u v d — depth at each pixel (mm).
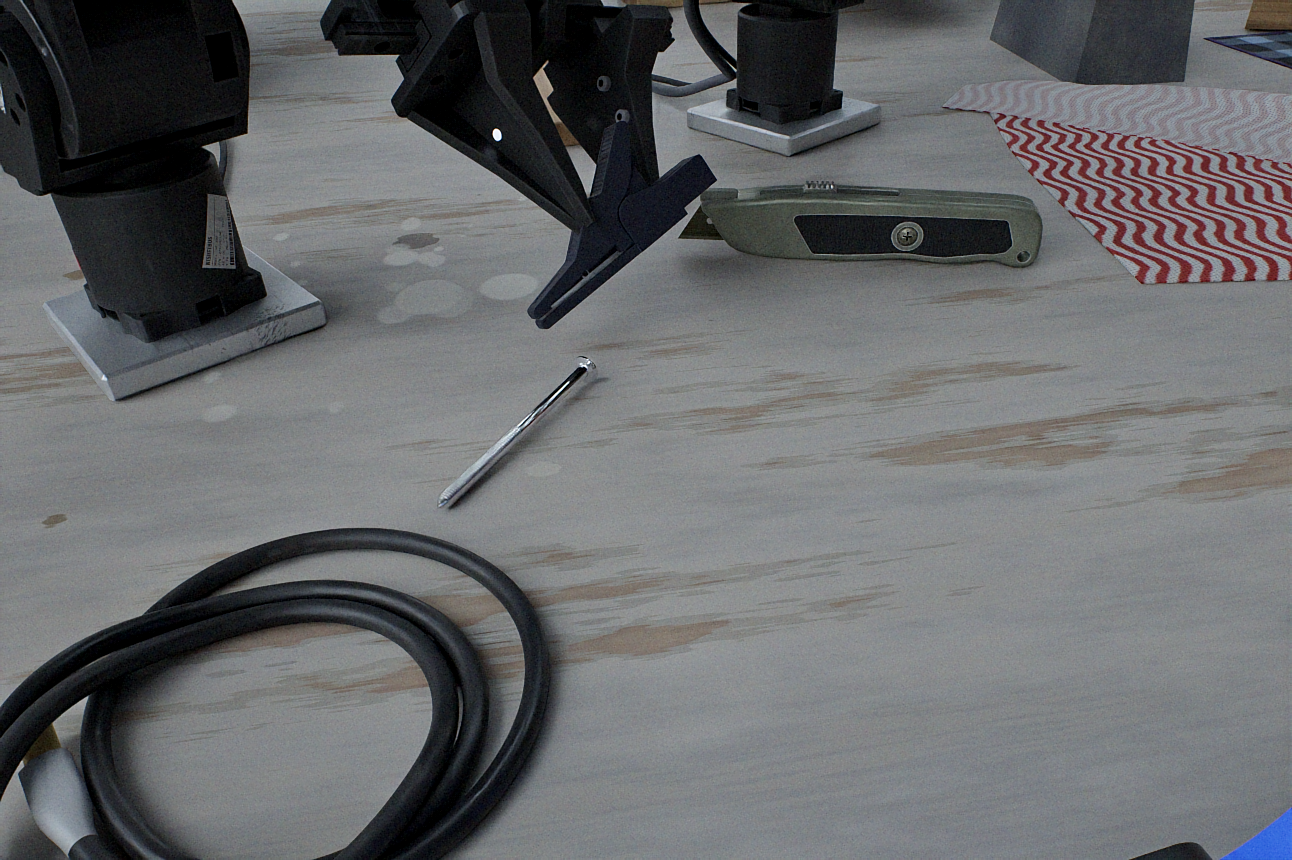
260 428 341
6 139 334
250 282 395
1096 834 200
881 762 216
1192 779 210
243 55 338
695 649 247
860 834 202
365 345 389
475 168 567
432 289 428
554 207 358
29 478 321
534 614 251
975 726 224
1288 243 434
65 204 350
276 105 700
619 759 220
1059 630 247
